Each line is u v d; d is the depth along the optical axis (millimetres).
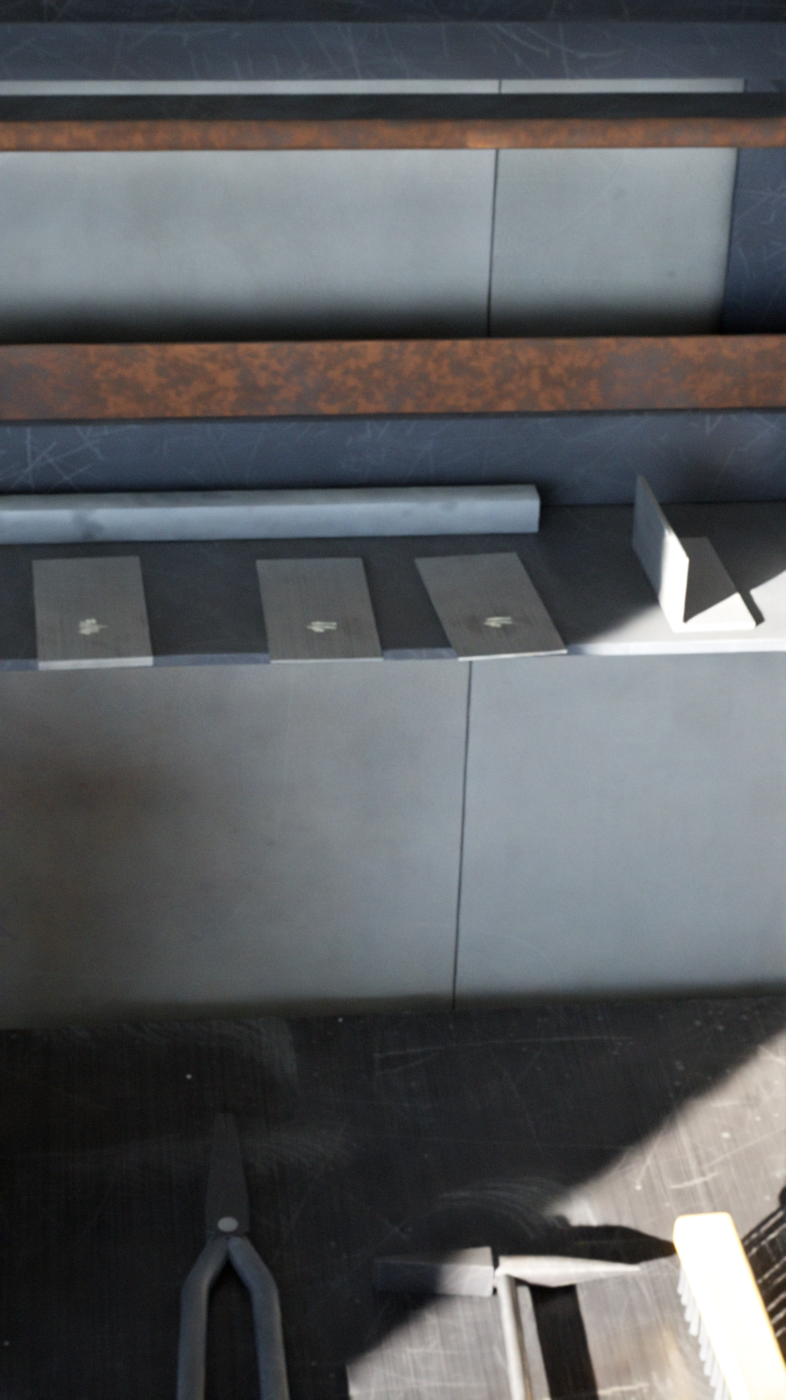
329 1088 1467
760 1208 1390
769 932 1559
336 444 1301
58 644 1185
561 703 1465
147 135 1076
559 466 1321
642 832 1514
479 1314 1315
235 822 1480
